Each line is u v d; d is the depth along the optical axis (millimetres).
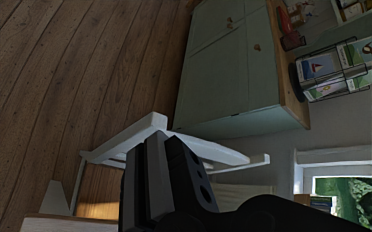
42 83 872
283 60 766
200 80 1215
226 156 444
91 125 1029
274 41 800
